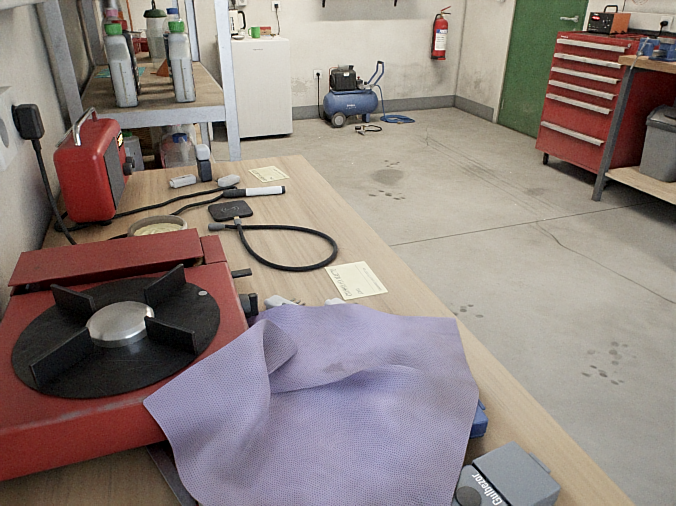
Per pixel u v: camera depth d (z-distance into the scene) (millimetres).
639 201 3297
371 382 573
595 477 476
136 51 2516
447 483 440
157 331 525
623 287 2368
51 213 1051
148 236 730
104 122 1053
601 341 2012
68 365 498
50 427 445
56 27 1238
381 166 3917
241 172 1237
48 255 680
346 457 486
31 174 945
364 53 5142
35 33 1178
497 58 4915
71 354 498
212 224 944
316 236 927
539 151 4267
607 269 2516
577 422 1641
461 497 428
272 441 511
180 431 473
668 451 1538
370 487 456
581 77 3388
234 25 4310
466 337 664
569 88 3459
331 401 557
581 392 1761
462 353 632
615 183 3592
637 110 3201
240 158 1544
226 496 435
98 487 466
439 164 3960
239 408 481
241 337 510
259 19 4670
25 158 922
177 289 625
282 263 838
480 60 5173
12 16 992
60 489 464
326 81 5144
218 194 1109
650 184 3016
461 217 3071
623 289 2352
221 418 475
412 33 5212
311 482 462
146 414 473
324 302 736
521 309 2209
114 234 934
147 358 511
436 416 509
